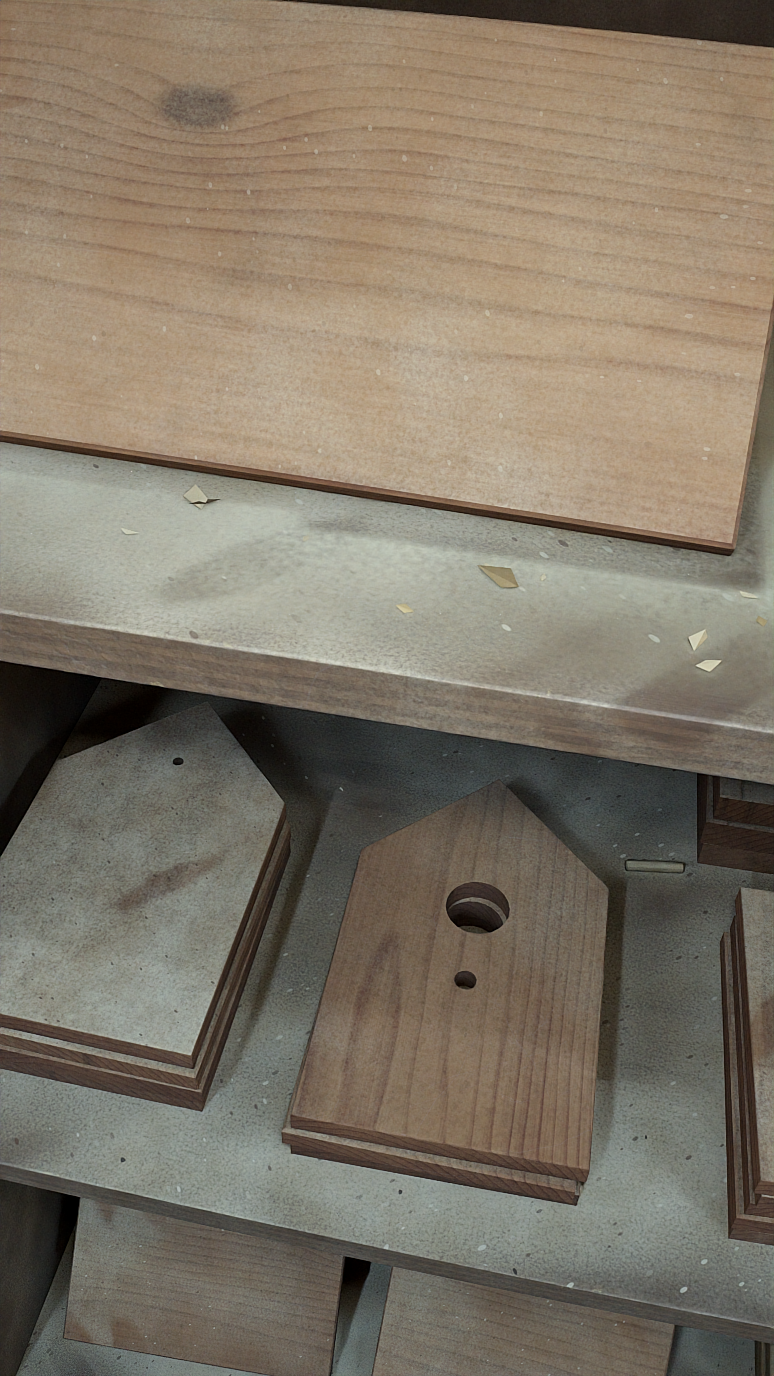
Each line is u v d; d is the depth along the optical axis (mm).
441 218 329
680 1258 508
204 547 321
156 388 338
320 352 331
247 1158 536
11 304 346
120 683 764
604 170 323
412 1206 522
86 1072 543
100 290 342
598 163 324
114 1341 803
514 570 317
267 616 300
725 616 306
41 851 598
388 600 306
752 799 629
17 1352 795
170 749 652
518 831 633
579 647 295
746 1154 507
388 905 595
